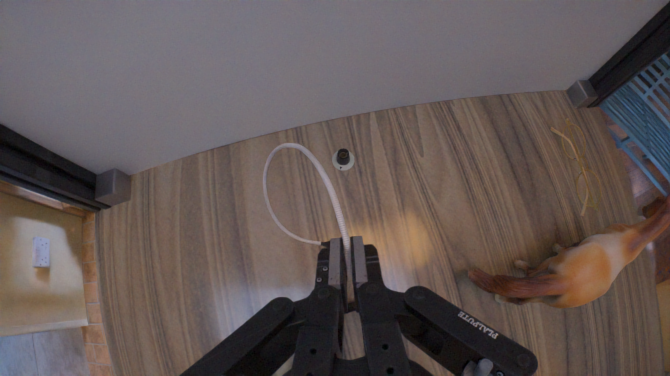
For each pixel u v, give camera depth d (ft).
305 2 0.509
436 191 0.956
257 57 0.638
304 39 0.621
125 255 0.889
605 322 0.769
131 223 0.928
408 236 0.912
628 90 2.804
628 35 0.644
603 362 0.712
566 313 0.802
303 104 0.900
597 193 0.945
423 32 0.666
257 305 0.849
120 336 0.790
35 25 0.266
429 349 0.310
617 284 0.815
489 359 0.223
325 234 0.917
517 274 0.861
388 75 0.841
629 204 0.924
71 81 0.442
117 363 0.753
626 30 0.616
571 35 0.684
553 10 0.571
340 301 0.354
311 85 0.811
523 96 1.088
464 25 0.649
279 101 0.849
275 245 0.907
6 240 1.924
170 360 0.777
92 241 3.536
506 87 1.029
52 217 2.914
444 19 0.622
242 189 0.965
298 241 0.911
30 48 0.298
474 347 0.241
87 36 0.365
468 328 0.265
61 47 0.347
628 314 0.765
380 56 0.743
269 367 0.305
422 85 0.931
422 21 0.624
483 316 0.824
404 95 0.977
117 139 0.739
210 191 0.964
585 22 0.607
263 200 0.952
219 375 0.239
